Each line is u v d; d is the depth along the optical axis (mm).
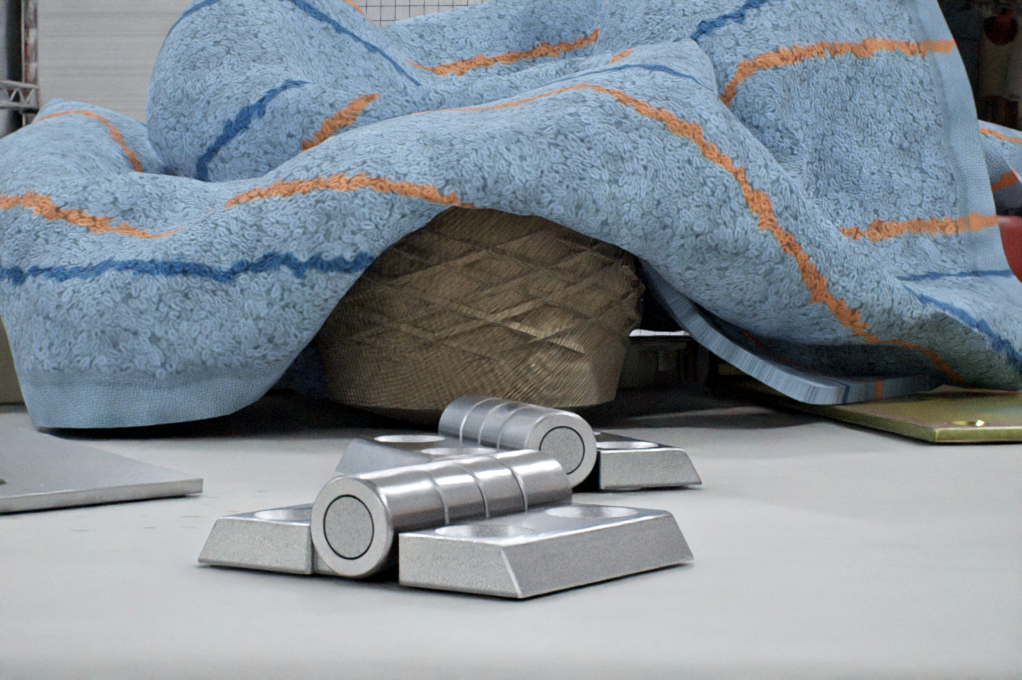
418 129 513
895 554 342
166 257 506
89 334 507
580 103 512
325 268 497
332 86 598
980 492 417
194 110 583
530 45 651
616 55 583
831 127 607
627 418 565
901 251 609
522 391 517
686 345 660
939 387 613
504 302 510
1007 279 614
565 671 265
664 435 522
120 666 269
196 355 505
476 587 303
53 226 526
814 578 319
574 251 518
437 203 496
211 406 510
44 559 336
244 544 325
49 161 558
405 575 309
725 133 520
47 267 519
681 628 281
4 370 600
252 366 506
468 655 269
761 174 522
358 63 611
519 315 512
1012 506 397
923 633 278
